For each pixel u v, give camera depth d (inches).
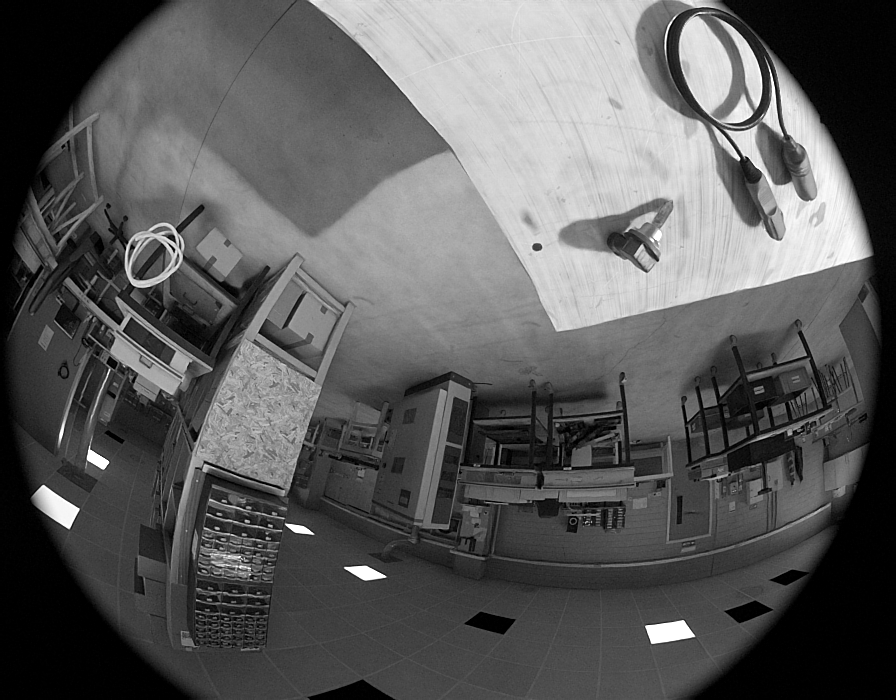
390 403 139.34
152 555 15.80
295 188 38.10
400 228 44.31
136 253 25.95
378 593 101.85
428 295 59.03
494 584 139.67
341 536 202.06
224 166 32.41
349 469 298.64
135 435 142.47
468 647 57.27
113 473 57.27
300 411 48.47
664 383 72.81
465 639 63.93
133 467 85.65
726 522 78.25
